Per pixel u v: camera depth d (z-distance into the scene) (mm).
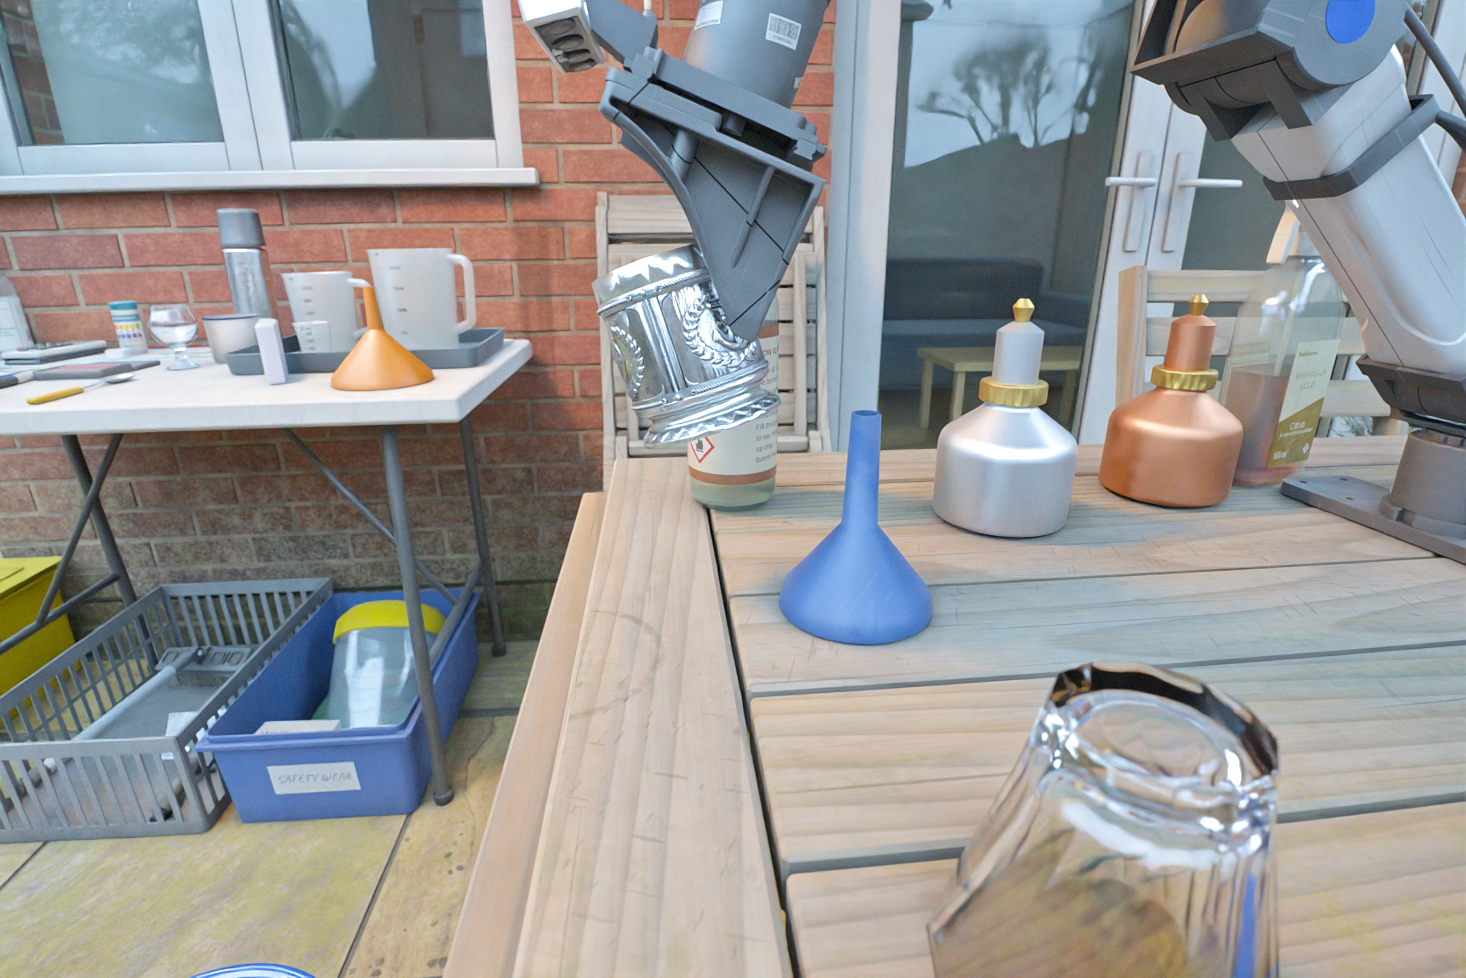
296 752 1137
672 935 203
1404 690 311
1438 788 254
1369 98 341
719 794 256
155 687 1379
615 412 1396
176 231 1395
